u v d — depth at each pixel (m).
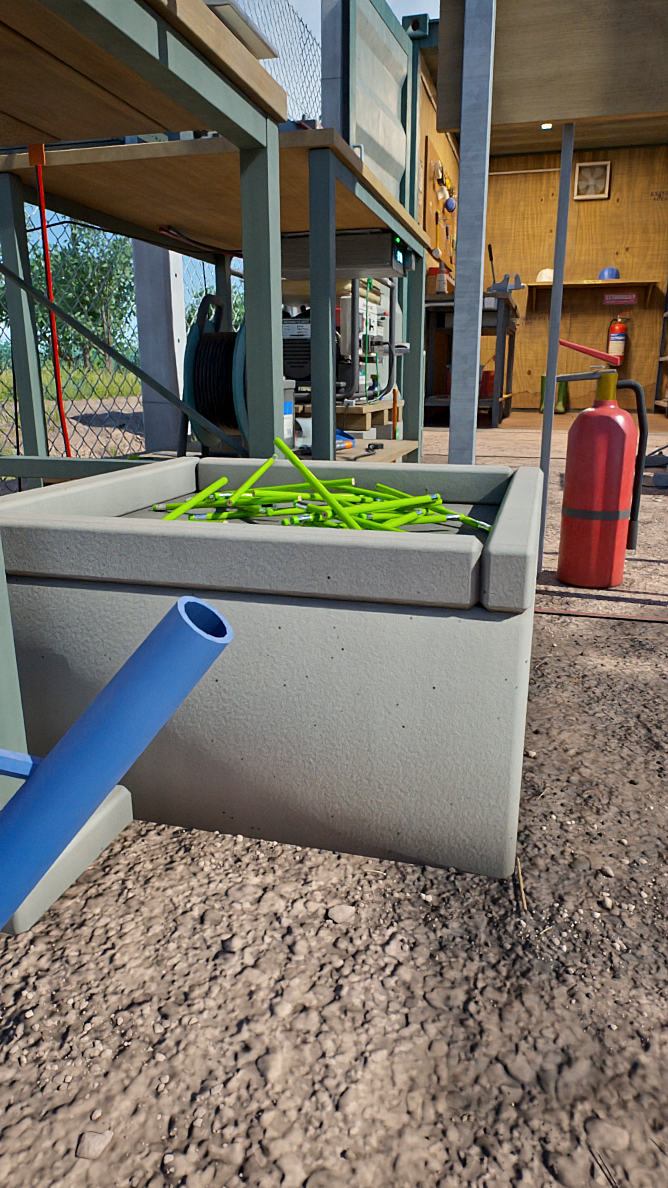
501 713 0.515
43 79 0.835
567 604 1.210
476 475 0.907
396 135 4.401
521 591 0.490
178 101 0.787
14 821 0.304
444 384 7.030
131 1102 0.379
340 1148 0.357
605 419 1.230
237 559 0.536
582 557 1.288
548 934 0.494
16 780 0.561
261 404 1.035
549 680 0.907
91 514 0.778
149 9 0.666
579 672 0.931
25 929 0.496
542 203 7.216
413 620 0.514
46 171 1.331
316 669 0.543
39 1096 0.382
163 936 0.492
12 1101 0.380
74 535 0.565
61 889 0.531
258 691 0.560
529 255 7.361
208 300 1.448
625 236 7.111
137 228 1.801
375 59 4.059
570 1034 0.418
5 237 1.365
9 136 1.032
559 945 0.484
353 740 0.550
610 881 0.545
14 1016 0.430
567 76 1.061
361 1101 0.380
